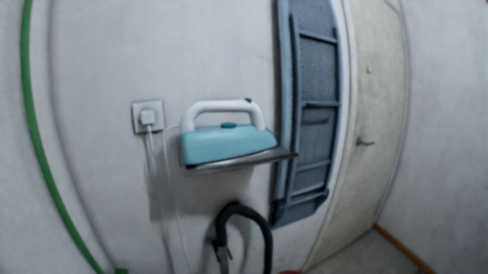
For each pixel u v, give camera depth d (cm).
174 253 67.2
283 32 45.3
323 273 90.3
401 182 86.6
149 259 66.4
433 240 38.8
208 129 43.9
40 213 31.3
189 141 40.4
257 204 66.6
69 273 33.9
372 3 49.3
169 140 53.3
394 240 81.5
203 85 50.5
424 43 45.3
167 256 67.2
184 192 59.1
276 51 50.9
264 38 49.1
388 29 55.5
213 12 44.6
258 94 54.0
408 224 71.0
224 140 41.9
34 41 30.7
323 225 81.8
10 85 24.5
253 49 49.6
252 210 60.5
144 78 47.1
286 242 79.5
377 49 57.5
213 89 51.3
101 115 47.6
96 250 55.0
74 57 41.2
